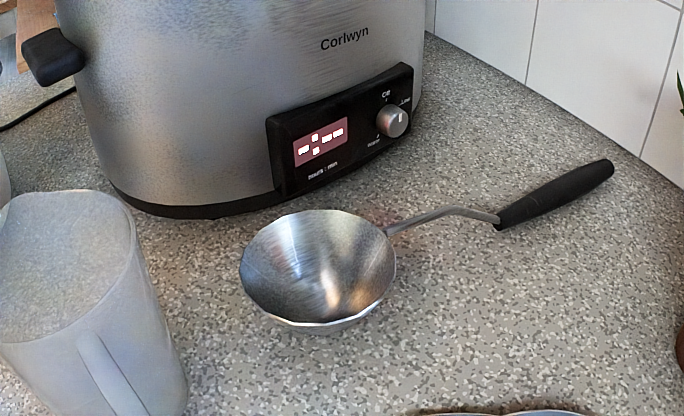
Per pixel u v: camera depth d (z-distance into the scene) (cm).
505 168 43.5
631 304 33.3
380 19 33.8
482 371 30.0
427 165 43.6
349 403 28.6
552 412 26.4
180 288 34.2
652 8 36.9
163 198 35.2
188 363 30.1
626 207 40.3
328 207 39.9
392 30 35.4
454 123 48.2
